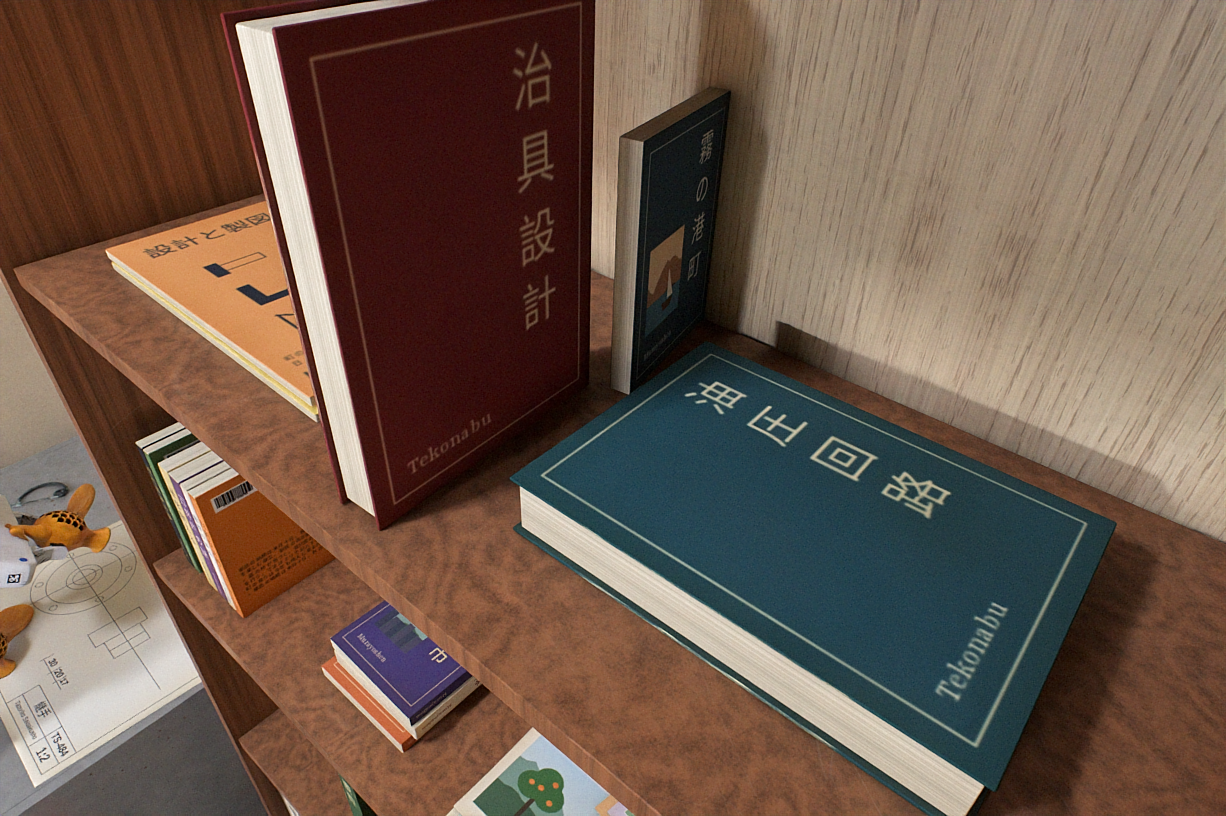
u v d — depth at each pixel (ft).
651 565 1.051
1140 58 1.075
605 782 0.961
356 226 0.972
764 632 0.971
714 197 1.598
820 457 1.240
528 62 1.093
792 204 1.526
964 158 1.282
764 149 1.512
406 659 2.102
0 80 1.723
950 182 1.314
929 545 1.097
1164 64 1.061
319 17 0.887
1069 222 1.224
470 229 1.132
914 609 1.007
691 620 1.060
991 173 1.266
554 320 1.387
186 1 1.935
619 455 1.228
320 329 1.062
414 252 1.064
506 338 1.298
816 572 1.051
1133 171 1.139
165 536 2.513
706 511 1.136
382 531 1.240
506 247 1.209
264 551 2.309
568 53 1.149
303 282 1.030
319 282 1.003
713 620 1.027
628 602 1.135
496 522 1.263
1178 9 1.026
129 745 3.652
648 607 1.114
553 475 1.187
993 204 1.285
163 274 1.786
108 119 1.912
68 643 4.028
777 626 0.979
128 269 1.822
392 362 1.113
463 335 1.210
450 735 2.081
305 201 0.933
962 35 1.203
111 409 2.211
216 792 4.232
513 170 1.154
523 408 1.418
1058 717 1.019
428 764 2.017
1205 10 1.010
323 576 2.493
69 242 1.957
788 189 1.517
